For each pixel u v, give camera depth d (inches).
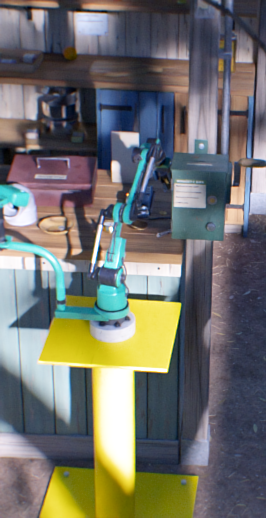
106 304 154.29
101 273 153.05
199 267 168.64
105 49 243.07
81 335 156.96
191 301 171.39
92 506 176.00
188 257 167.88
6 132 244.41
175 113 234.07
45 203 176.38
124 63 238.00
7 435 183.22
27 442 183.82
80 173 178.10
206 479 183.14
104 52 243.38
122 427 163.22
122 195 180.70
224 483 182.56
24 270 169.57
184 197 157.73
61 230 170.32
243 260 240.17
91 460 185.34
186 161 157.77
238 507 178.12
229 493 180.68
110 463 165.83
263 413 197.84
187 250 167.33
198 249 167.23
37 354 176.52
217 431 193.21
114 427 162.81
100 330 155.26
